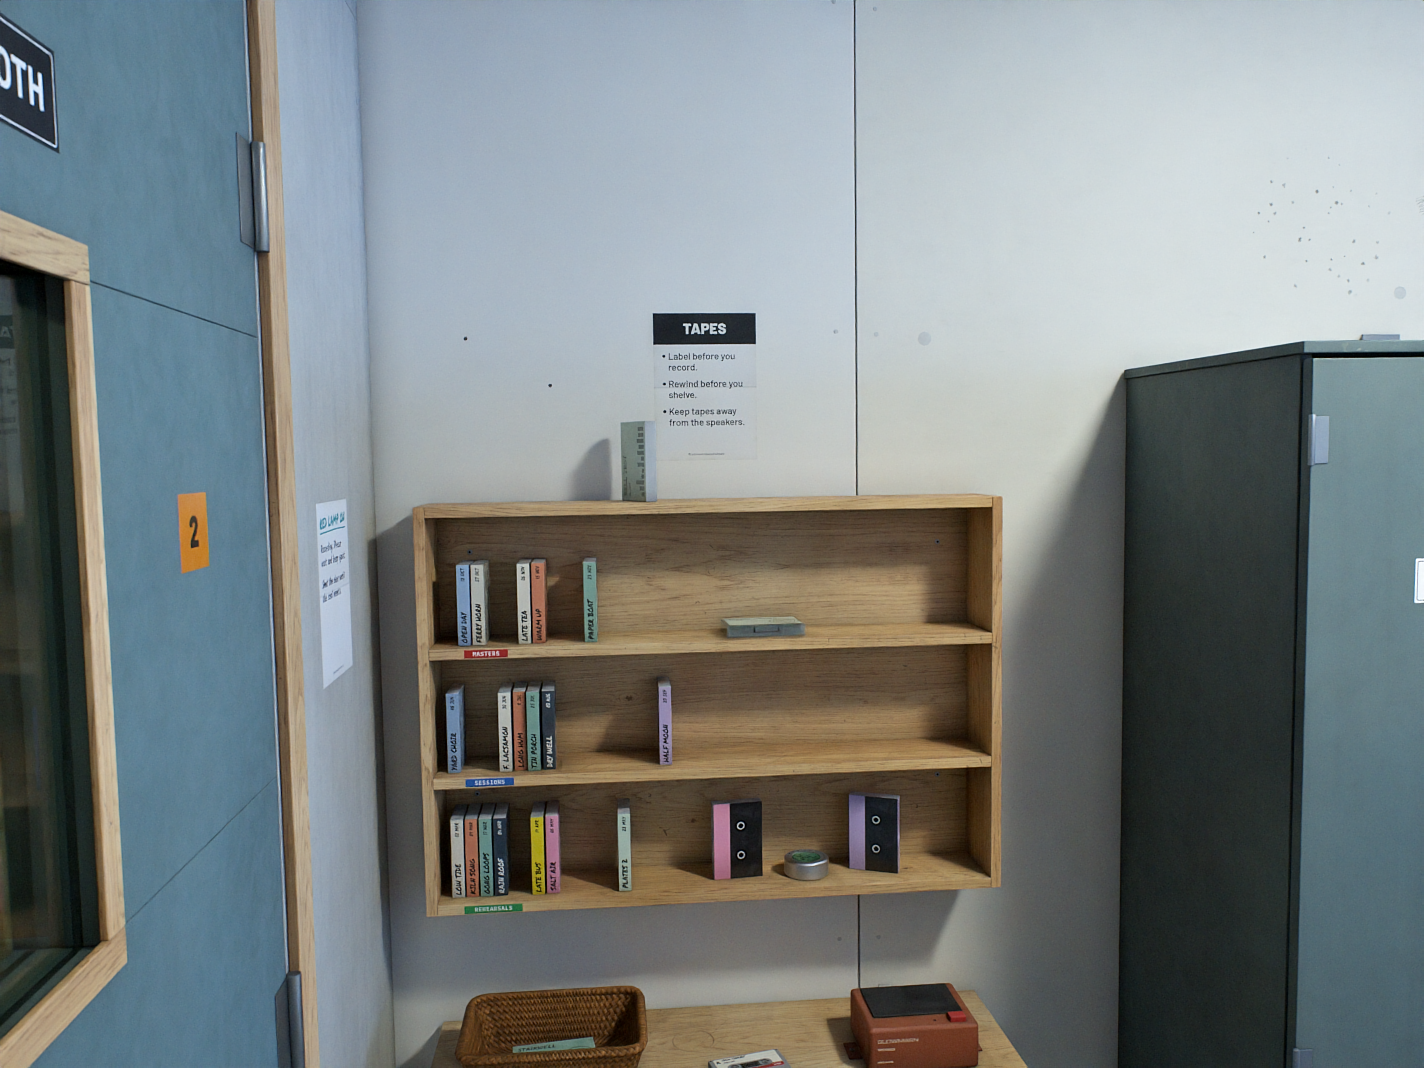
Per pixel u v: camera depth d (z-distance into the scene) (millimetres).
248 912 991
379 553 1589
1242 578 1375
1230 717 1409
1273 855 1323
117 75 757
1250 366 1349
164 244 833
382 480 1582
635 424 1534
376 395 1573
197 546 885
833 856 1674
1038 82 1629
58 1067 648
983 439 1660
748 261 1608
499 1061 1402
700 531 1620
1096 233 1653
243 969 975
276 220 1082
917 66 1611
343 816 1351
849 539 1641
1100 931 1734
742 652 1639
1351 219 1688
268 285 1060
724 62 1585
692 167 1591
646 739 1635
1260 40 1655
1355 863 1282
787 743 1655
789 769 1546
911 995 1566
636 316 1599
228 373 969
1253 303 1683
